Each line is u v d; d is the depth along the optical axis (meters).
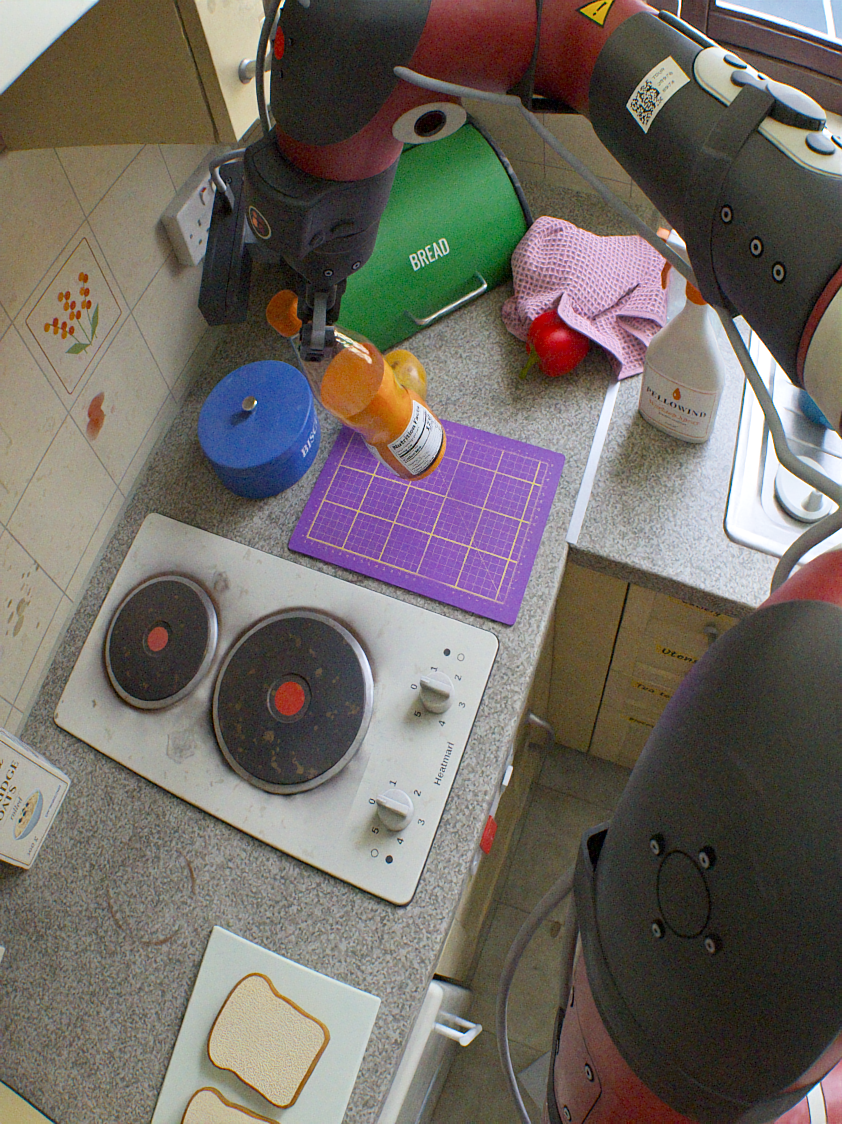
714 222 0.291
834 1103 0.363
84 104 0.569
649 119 0.312
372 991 0.731
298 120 0.383
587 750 1.686
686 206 0.302
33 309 0.765
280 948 0.760
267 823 0.815
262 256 0.535
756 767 0.145
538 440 0.983
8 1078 0.710
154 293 0.966
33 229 0.725
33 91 0.568
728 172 0.277
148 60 0.509
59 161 0.725
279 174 0.424
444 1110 1.391
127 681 0.900
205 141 0.570
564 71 0.380
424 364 1.060
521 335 1.038
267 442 0.952
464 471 0.973
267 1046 0.696
